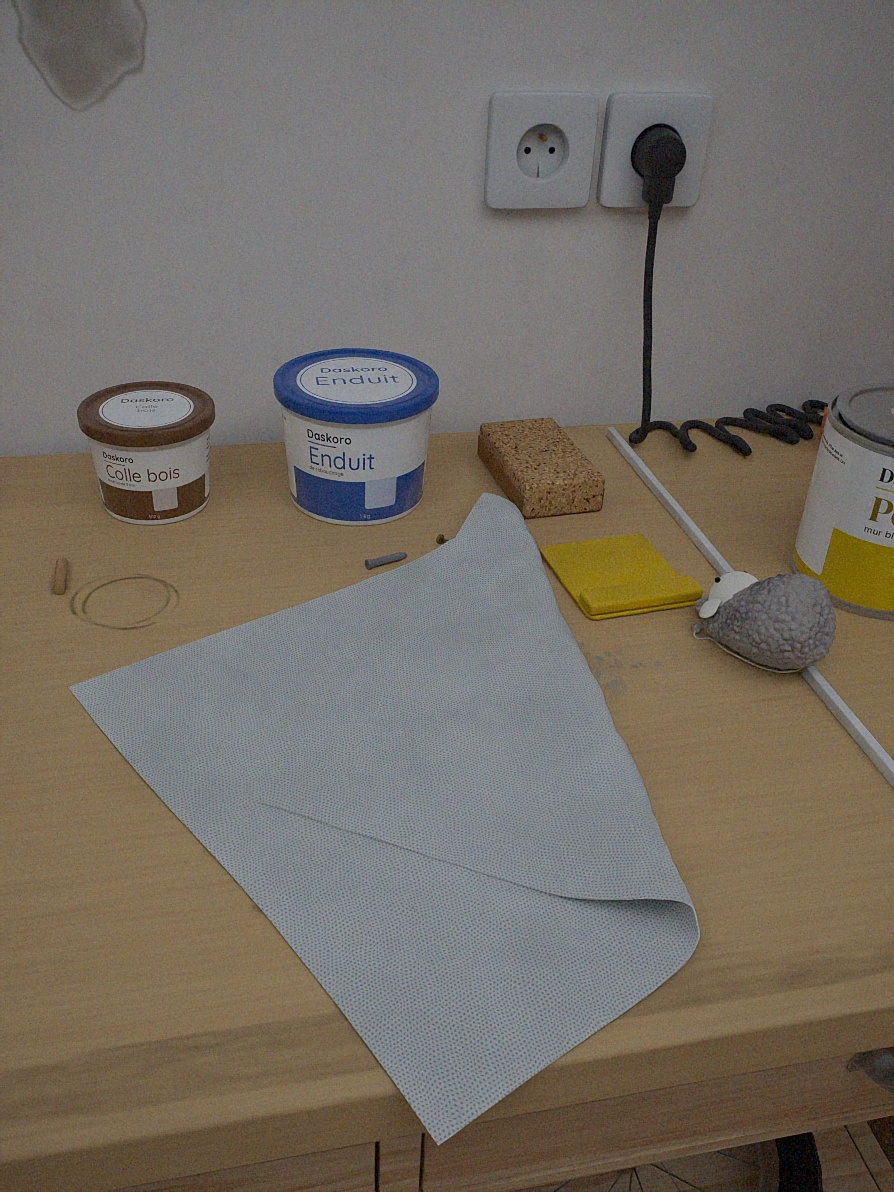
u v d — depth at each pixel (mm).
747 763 595
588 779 568
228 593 710
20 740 585
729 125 853
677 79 826
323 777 567
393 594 715
